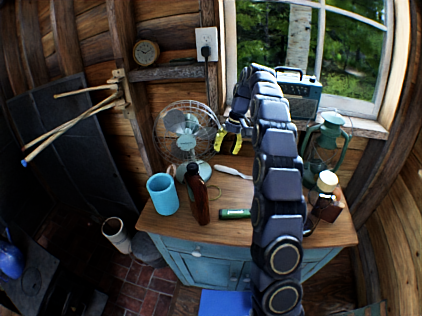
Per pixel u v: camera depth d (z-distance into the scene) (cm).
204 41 53.1
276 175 21.7
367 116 68.2
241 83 41.2
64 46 65.6
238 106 46.9
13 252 48.2
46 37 72.4
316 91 59.7
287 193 20.9
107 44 74.7
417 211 47.0
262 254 18.8
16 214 104.4
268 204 20.6
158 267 115.1
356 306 69.2
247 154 100.1
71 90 73.7
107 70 83.6
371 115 67.7
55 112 84.5
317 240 46.2
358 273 85.2
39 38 71.1
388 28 40.5
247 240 49.8
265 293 16.9
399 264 48.2
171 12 63.2
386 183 79.7
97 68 83.5
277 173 21.8
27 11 51.4
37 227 128.8
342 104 69.2
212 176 72.8
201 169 72.3
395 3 29.8
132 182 135.5
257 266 20.0
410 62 37.0
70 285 63.3
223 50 62.8
